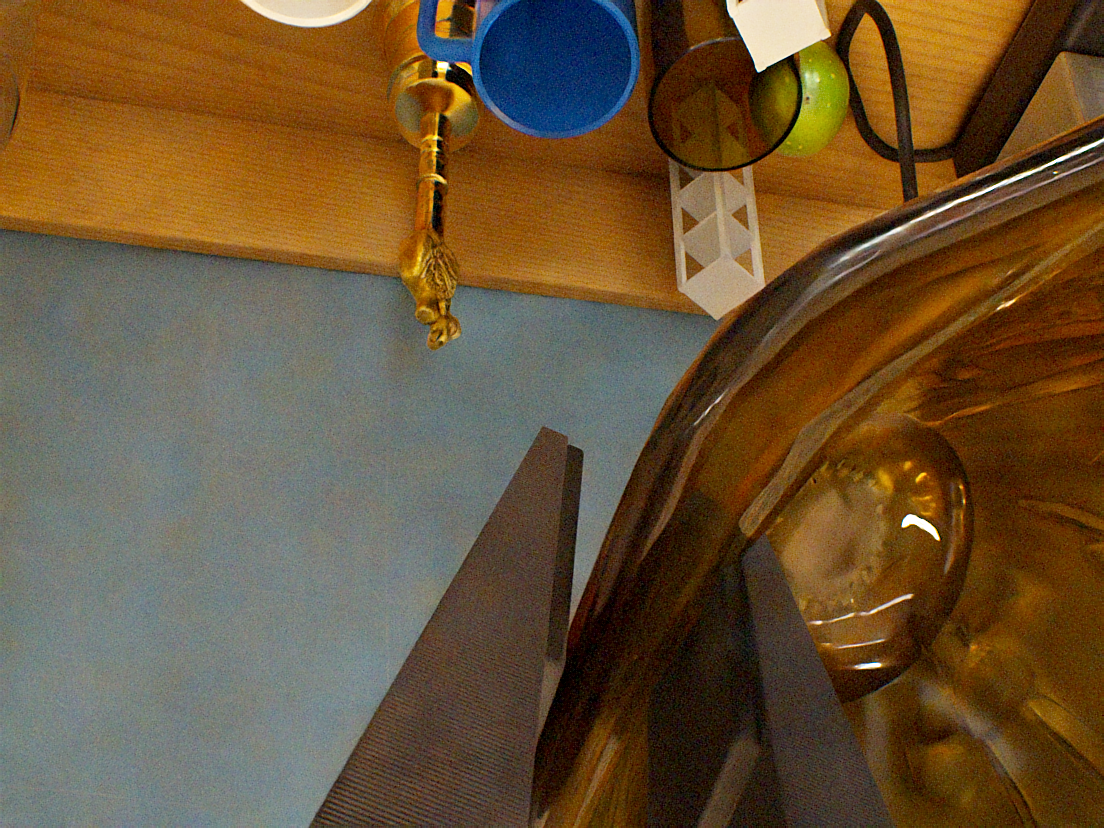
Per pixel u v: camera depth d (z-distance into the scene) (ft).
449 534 1.935
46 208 2.051
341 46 2.097
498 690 0.250
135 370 1.977
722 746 0.290
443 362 2.093
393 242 2.149
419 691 0.240
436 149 1.918
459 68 1.942
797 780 0.264
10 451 1.869
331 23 1.671
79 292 2.029
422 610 1.864
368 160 2.231
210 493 1.895
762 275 2.010
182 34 2.076
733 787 0.286
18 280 2.019
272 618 1.815
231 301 2.075
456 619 0.266
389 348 2.087
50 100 2.165
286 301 2.095
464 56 1.779
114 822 1.636
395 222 2.172
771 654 0.307
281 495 1.915
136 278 2.063
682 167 2.168
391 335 2.100
